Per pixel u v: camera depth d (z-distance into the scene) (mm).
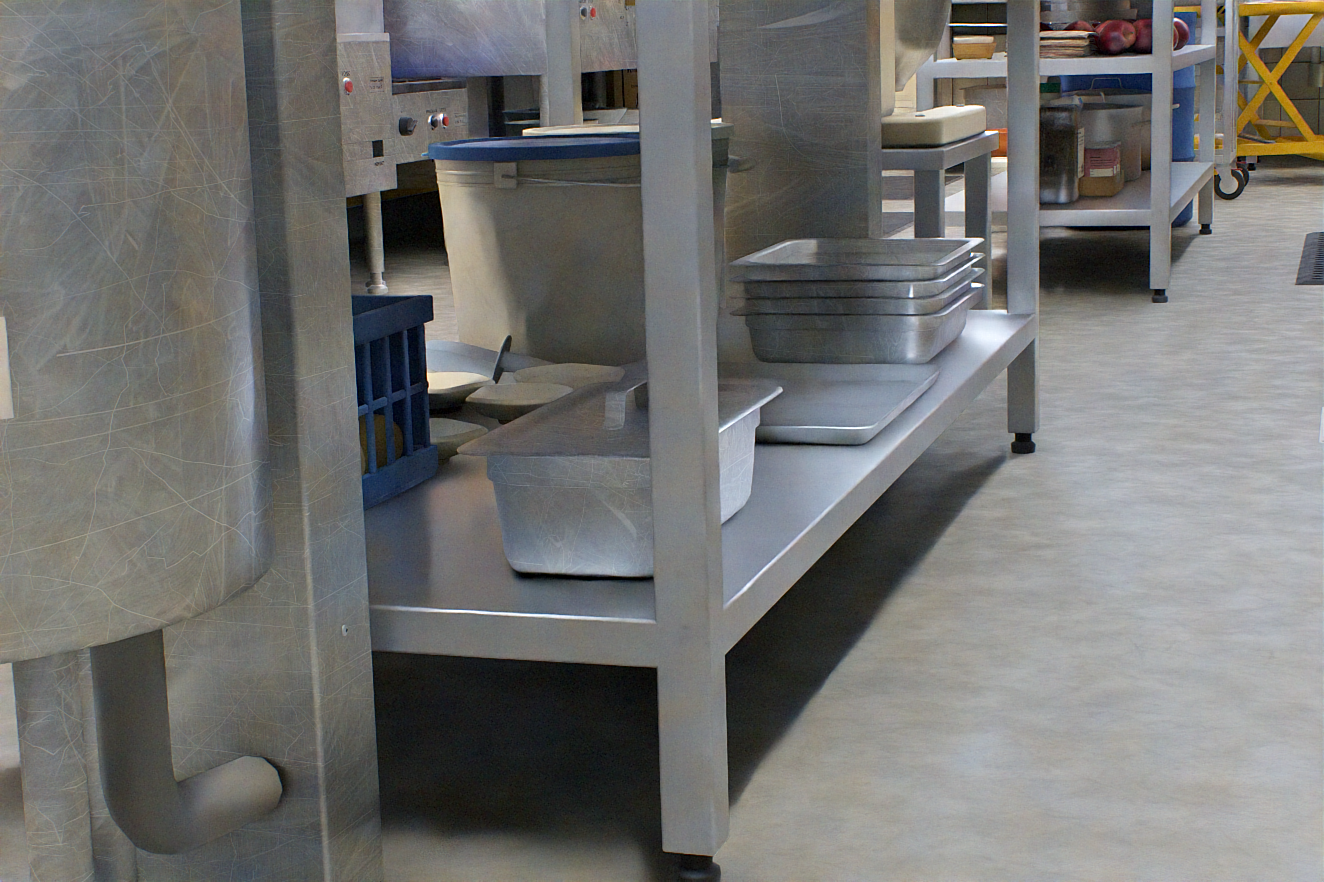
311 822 1508
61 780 1137
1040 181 4810
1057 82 4791
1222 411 3388
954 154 3302
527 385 2371
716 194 2994
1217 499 2774
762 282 2633
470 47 5898
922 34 3476
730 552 1716
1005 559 2498
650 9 1446
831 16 3129
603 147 2602
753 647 2174
